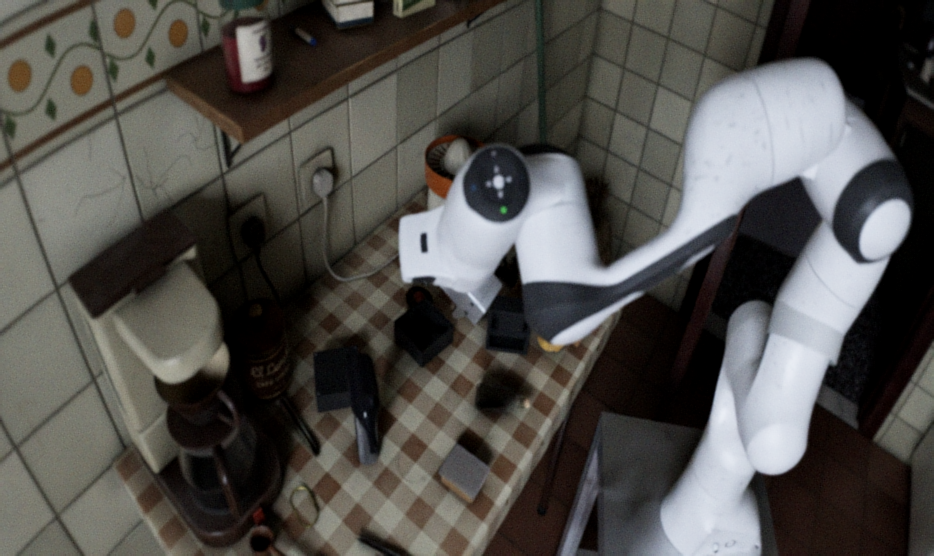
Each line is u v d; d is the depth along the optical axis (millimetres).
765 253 2751
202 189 839
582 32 1974
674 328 2321
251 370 906
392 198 1315
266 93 689
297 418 931
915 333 1748
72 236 663
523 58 1648
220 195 873
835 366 2268
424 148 1357
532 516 1714
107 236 713
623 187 2304
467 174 562
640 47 2012
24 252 606
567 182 611
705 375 2165
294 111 697
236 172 887
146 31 663
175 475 795
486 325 1132
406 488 882
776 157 545
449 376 1038
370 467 898
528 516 1713
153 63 689
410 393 1004
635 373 2138
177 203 805
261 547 783
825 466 1915
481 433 965
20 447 670
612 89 2154
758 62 1762
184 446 686
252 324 900
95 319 618
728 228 565
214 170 846
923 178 2610
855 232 542
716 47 1837
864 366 2284
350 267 1199
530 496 1759
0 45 499
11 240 585
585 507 1339
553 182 596
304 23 846
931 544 1445
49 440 714
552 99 1948
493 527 884
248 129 642
